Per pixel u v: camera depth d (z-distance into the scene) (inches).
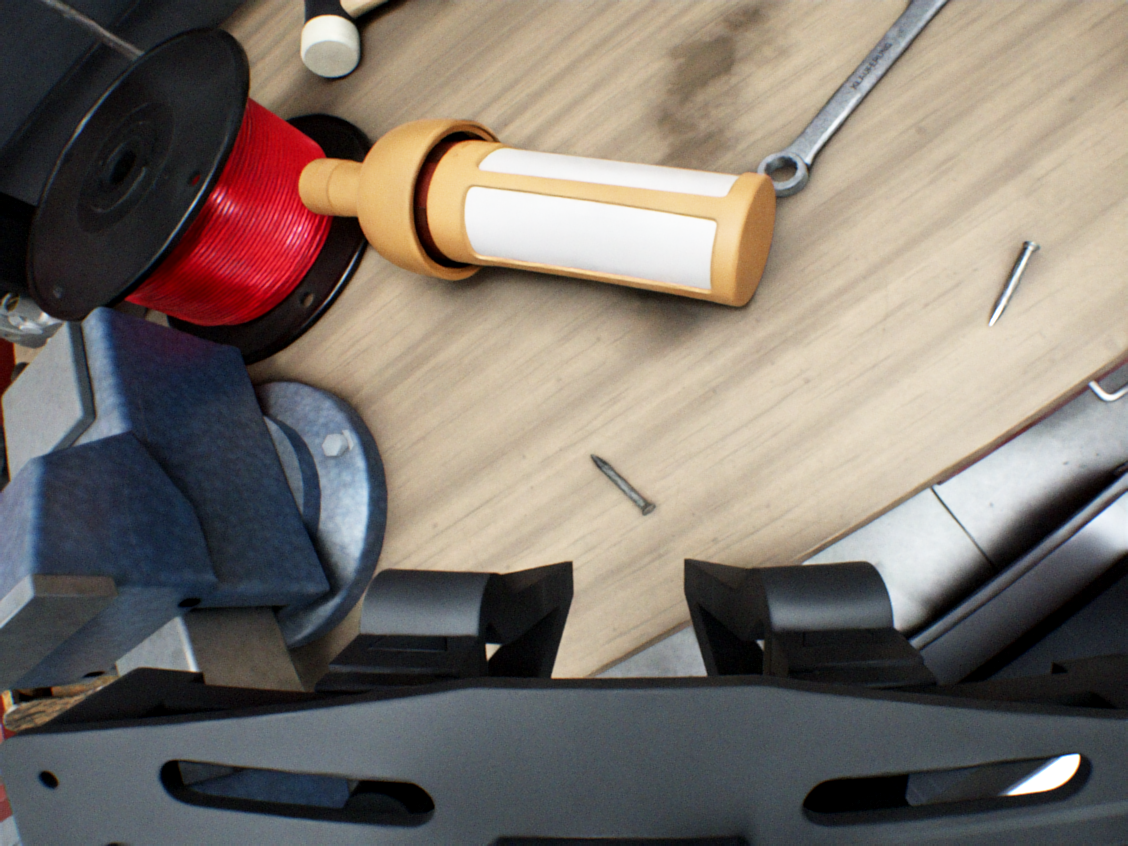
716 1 13.56
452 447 13.55
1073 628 28.31
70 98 21.83
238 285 15.01
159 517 9.67
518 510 12.62
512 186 11.01
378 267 15.62
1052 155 10.09
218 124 12.57
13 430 11.72
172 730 2.64
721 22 13.38
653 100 13.58
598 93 14.22
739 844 2.47
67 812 2.73
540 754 2.54
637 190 10.28
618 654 11.20
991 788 9.52
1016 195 10.22
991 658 32.57
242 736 2.62
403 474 13.90
